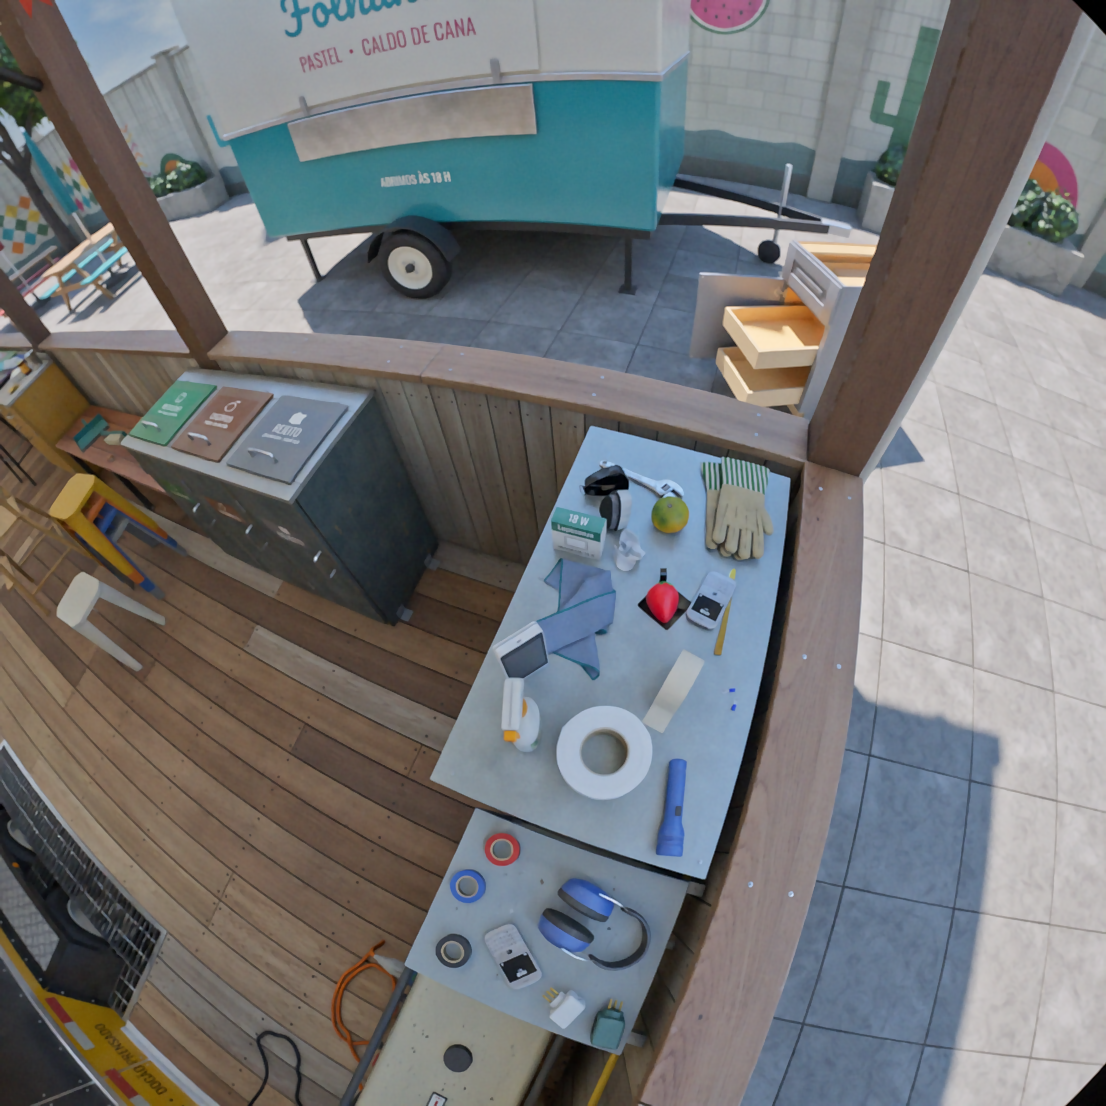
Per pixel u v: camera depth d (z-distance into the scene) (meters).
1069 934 0.989
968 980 1.026
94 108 0.882
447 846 1.590
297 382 1.577
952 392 2.499
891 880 1.293
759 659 0.868
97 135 0.933
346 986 1.319
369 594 1.826
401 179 2.781
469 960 0.705
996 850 1.242
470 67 2.016
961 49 0.338
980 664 1.638
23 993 0.990
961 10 0.321
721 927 0.618
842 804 1.480
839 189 4.038
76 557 2.555
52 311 5.763
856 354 0.803
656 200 2.465
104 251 5.744
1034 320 2.926
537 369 1.325
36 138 6.463
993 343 2.760
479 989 0.674
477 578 2.159
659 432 1.233
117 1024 1.160
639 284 3.298
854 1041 1.018
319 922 1.450
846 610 0.871
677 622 0.929
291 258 4.426
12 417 2.295
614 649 0.916
